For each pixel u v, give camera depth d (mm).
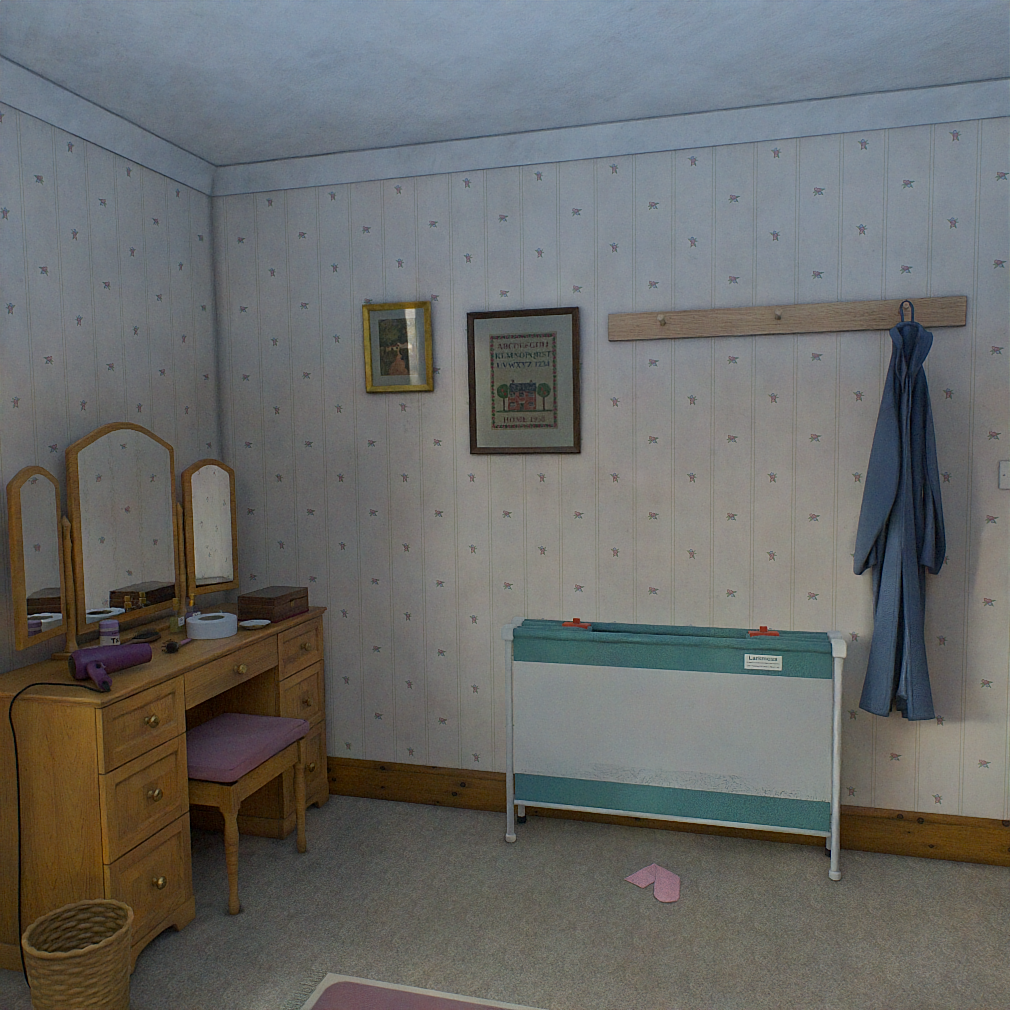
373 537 3253
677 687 2763
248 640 2740
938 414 2703
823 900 2553
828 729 2648
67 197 2615
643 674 2789
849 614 2820
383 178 3123
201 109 2672
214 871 2775
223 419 3385
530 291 3019
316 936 2403
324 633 3340
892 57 2369
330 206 3194
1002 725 2724
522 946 2343
